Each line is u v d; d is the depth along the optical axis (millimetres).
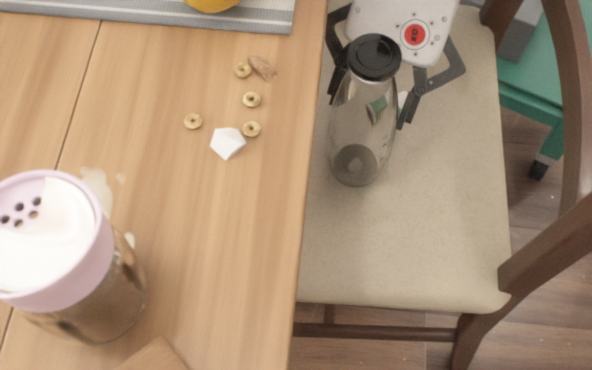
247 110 438
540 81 1096
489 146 751
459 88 780
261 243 395
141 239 396
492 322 795
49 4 474
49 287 262
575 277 1172
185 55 458
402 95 757
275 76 450
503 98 1108
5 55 458
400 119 639
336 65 640
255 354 366
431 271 680
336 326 917
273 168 419
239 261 390
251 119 435
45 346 367
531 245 609
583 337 1124
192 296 380
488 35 827
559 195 1246
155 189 411
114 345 368
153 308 377
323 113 761
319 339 1120
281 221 402
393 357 1107
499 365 1102
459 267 682
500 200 723
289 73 452
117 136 429
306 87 447
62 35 466
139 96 443
